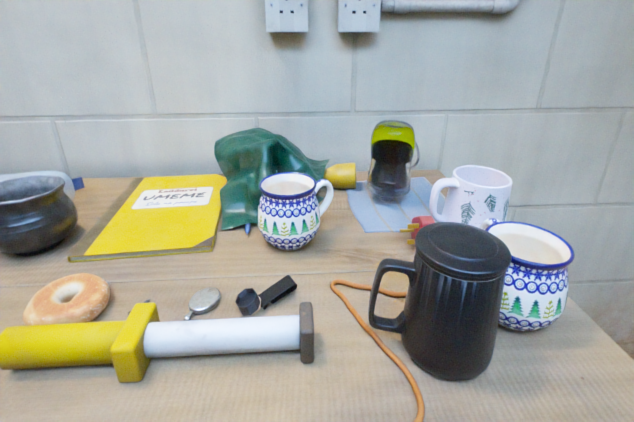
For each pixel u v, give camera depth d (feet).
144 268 1.664
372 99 2.668
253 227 2.003
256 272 1.637
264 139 2.370
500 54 2.606
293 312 1.407
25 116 2.546
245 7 2.377
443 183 1.761
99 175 2.748
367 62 2.564
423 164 2.898
